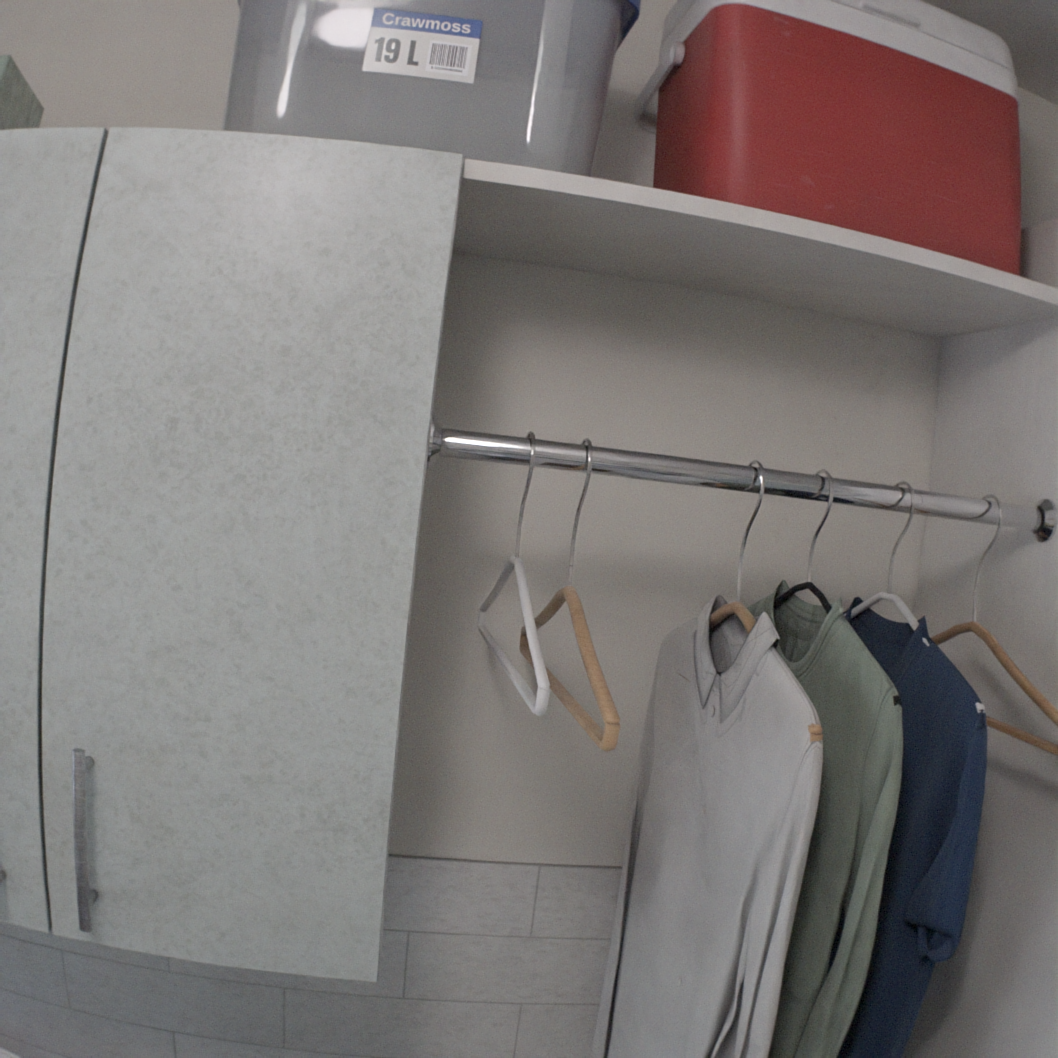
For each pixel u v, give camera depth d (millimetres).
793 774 772
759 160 888
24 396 780
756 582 1243
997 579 1091
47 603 794
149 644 810
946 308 1075
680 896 1014
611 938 1191
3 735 794
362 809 846
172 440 802
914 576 1277
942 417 1247
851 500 957
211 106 1106
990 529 1116
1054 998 810
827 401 1242
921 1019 1064
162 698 815
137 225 785
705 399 1218
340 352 818
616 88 1176
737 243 953
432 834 1204
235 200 796
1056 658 958
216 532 813
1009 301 976
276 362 811
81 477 793
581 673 1218
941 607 1209
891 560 983
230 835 830
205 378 803
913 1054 1055
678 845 1034
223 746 825
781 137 889
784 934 737
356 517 829
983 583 1120
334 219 810
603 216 922
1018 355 1076
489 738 1207
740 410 1226
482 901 1211
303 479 821
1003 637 1065
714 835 923
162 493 804
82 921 771
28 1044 1131
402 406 829
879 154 905
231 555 816
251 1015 1178
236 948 837
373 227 815
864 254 912
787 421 1236
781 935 738
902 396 1258
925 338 1258
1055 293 938
